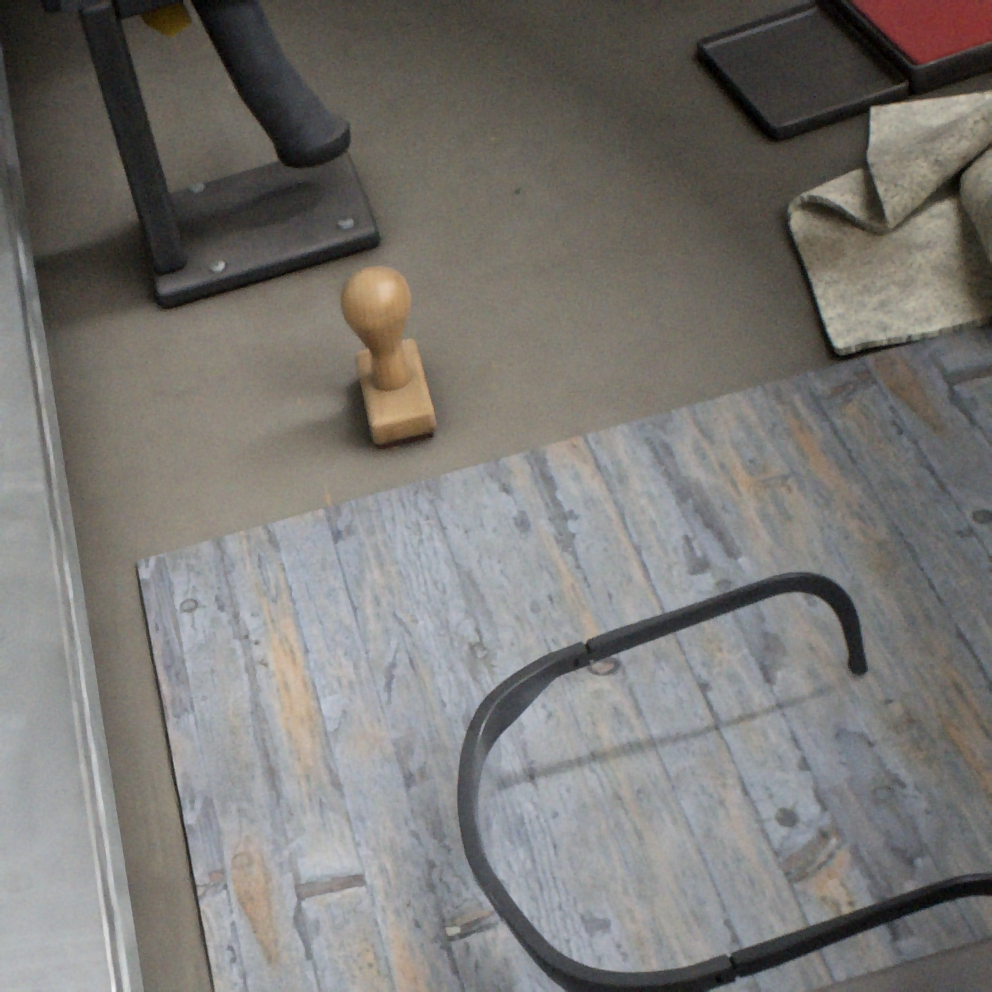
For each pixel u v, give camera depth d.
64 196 1.269
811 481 0.925
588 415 0.999
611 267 1.075
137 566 1.011
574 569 0.926
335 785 0.875
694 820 0.813
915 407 0.940
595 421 0.995
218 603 0.973
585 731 0.859
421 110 1.228
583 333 1.044
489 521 0.962
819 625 0.865
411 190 1.173
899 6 1.144
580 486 0.962
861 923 0.697
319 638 0.939
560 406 1.010
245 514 1.016
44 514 0.936
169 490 1.045
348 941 0.817
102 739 0.874
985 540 0.873
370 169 1.199
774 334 1.004
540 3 1.277
